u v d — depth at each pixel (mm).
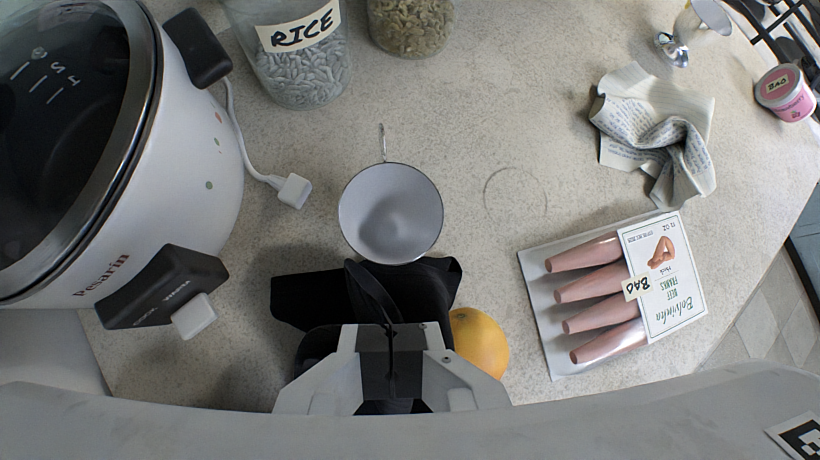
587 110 341
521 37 355
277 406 66
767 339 1252
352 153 310
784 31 479
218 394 258
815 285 1216
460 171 314
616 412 52
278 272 283
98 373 265
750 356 1228
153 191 157
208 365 262
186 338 221
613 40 369
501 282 296
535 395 277
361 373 90
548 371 282
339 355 86
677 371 290
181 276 189
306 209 296
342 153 309
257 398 260
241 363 265
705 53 387
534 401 276
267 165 302
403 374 91
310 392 71
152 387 253
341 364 82
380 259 242
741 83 384
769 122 375
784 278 1330
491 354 219
